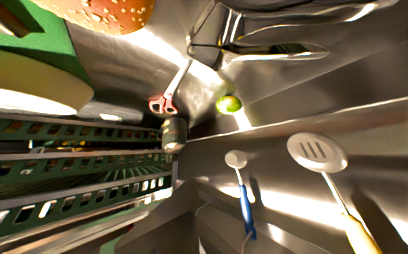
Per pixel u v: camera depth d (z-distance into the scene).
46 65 0.120
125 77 0.157
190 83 0.178
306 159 0.151
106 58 0.124
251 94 0.223
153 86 0.181
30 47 0.107
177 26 0.096
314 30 0.105
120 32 0.077
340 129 0.163
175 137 0.301
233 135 0.330
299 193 0.184
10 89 0.101
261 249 0.209
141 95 0.207
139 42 0.108
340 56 0.137
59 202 0.291
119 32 0.077
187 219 0.365
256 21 0.079
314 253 0.155
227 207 0.287
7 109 0.239
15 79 0.103
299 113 0.181
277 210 0.203
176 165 0.532
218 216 0.307
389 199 0.123
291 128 0.214
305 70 0.160
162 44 0.111
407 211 0.114
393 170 0.125
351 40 0.117
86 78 0.153
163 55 0.124
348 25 0.102
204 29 0.078
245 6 0.075
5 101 0.121
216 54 0.097
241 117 0.278
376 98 0.125
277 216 0.201
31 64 0.112
